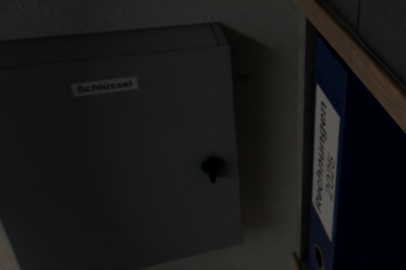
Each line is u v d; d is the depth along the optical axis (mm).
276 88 836
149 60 634
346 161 442
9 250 798
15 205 665
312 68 484
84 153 665
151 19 700
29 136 625
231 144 748
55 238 714
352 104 411
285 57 812
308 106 505
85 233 729
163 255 807
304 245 609
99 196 707
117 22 684
